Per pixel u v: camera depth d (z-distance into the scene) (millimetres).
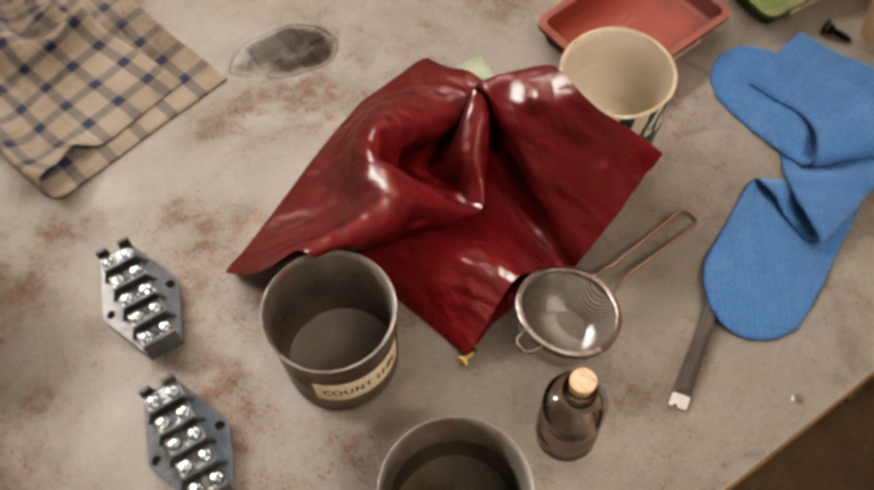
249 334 640
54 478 592
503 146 668
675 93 737
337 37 768
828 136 692
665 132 719
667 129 720
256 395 618
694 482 587
